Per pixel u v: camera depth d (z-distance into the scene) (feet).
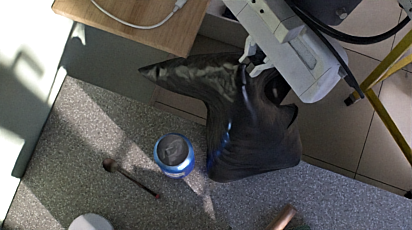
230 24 5.794
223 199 3.095
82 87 3.276
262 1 1.866
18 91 2.721
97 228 2.748
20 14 2.448
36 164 3.160
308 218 3.060
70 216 3.080
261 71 2.375
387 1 6.636
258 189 3.107
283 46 2.167
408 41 4.279
